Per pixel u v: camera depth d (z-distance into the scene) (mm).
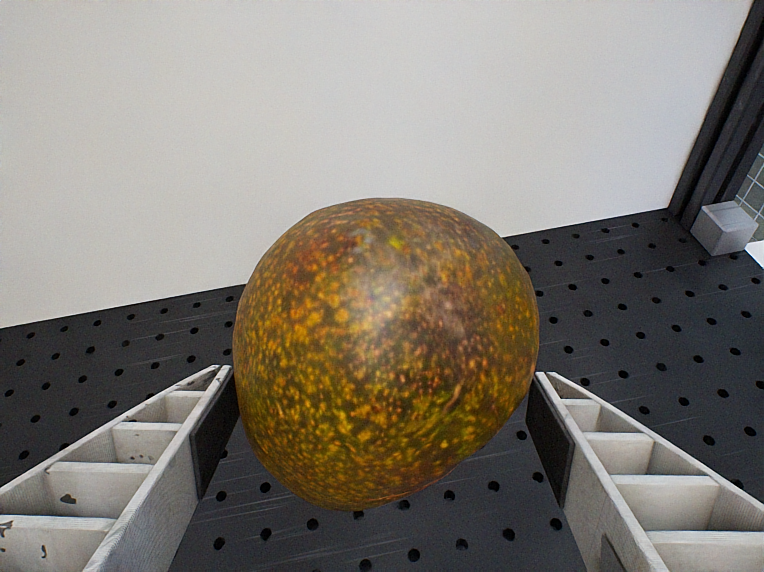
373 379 93
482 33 287
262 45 271
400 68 294
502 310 101
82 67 263
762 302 346
